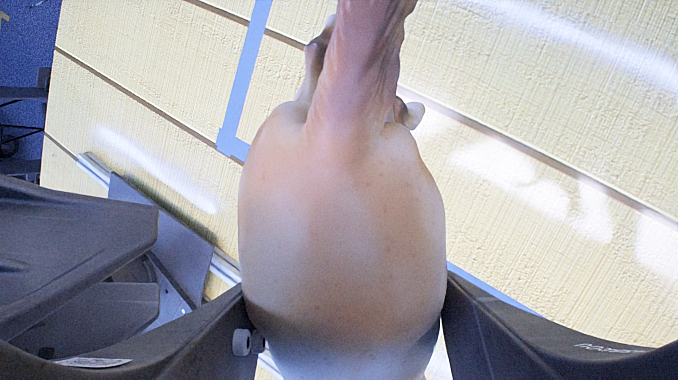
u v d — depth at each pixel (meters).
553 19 0.372
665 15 0.329
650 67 0.343
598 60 0.361
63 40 0.700
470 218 0.438
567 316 0.408
